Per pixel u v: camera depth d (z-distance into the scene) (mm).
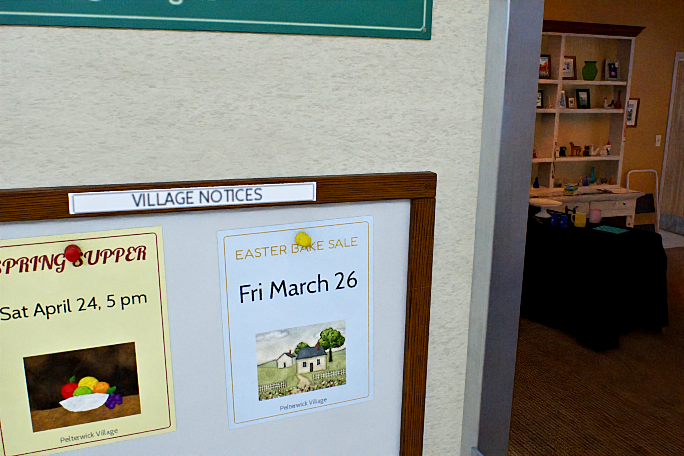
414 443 1022
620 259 4538
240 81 830
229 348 889
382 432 1010
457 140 962
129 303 827
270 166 868
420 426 1019
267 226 872
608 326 4478
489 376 1015
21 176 760
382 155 923
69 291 797
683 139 7839
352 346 958
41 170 767
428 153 949
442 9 910
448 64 931
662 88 6766
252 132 849
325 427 971
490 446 1046
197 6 788
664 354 4512
